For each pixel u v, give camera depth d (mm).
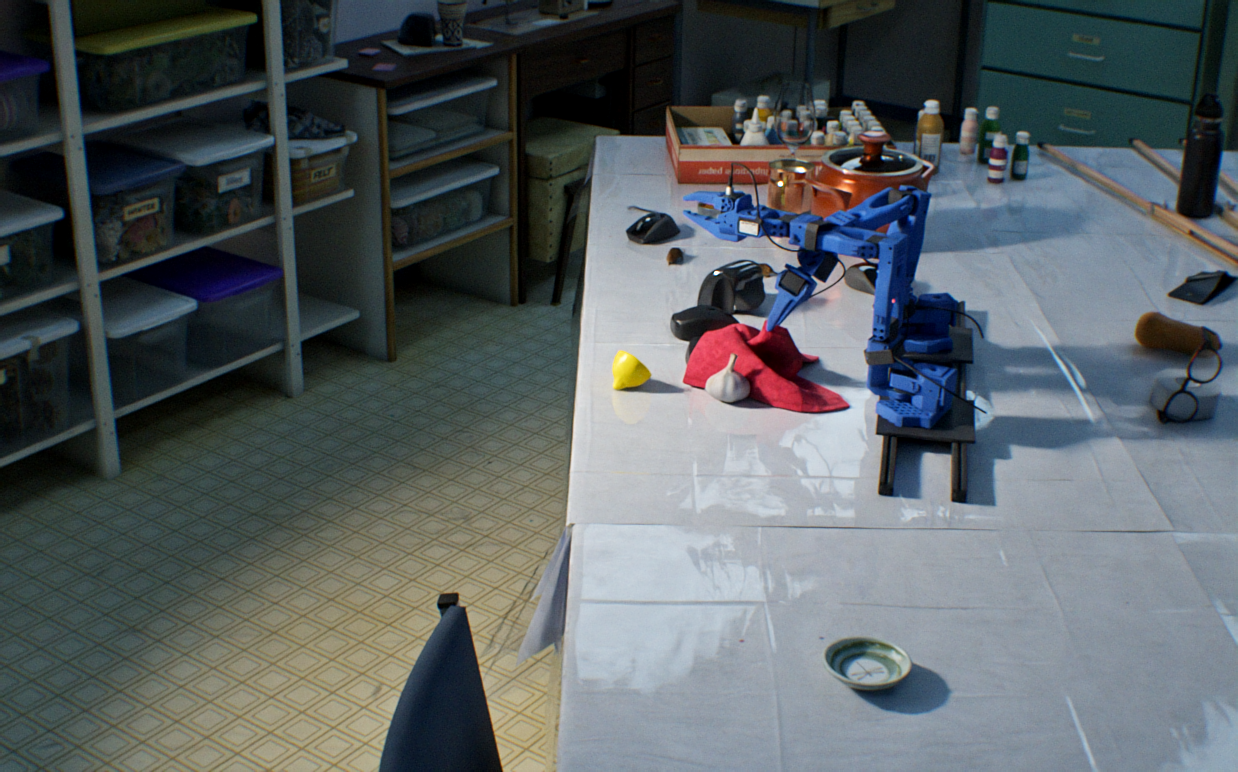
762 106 3613
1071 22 5858
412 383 4315
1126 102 5837
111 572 3410
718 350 2477
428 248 4464
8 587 3345
